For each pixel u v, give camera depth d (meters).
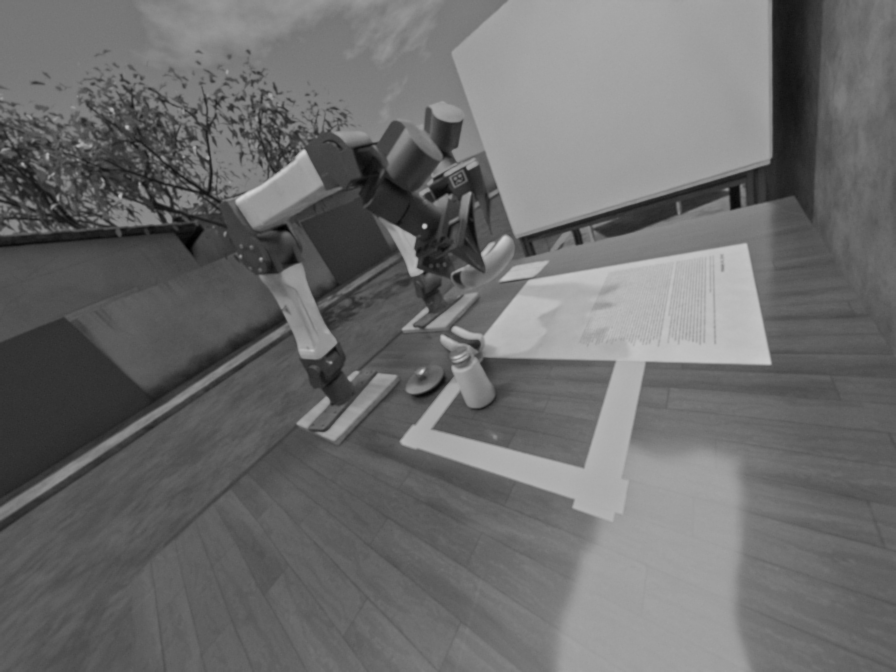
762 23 0.937
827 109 0.957
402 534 0.384
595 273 0.776
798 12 1.126
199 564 0.494
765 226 0.626
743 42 0.975
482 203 0.541
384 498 0.446
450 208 0.455
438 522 0.377
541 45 1.239
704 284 0.550
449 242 0.439
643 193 1.334
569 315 0.657
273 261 0.526
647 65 1.114
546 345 0.599
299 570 0.404
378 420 0.629
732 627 0.213
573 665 0.230
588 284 0.741
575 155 1.389
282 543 0.457
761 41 0.956
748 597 0.222
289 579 0.399
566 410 0.440
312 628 0.334
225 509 0.593
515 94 1.380
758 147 1.083
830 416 0.295
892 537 0.217
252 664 0.329
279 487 0.579
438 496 0.409
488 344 0.701
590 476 0.345
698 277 0.575
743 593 0.224
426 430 0.536
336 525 0.442
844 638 0.191
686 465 0.313
